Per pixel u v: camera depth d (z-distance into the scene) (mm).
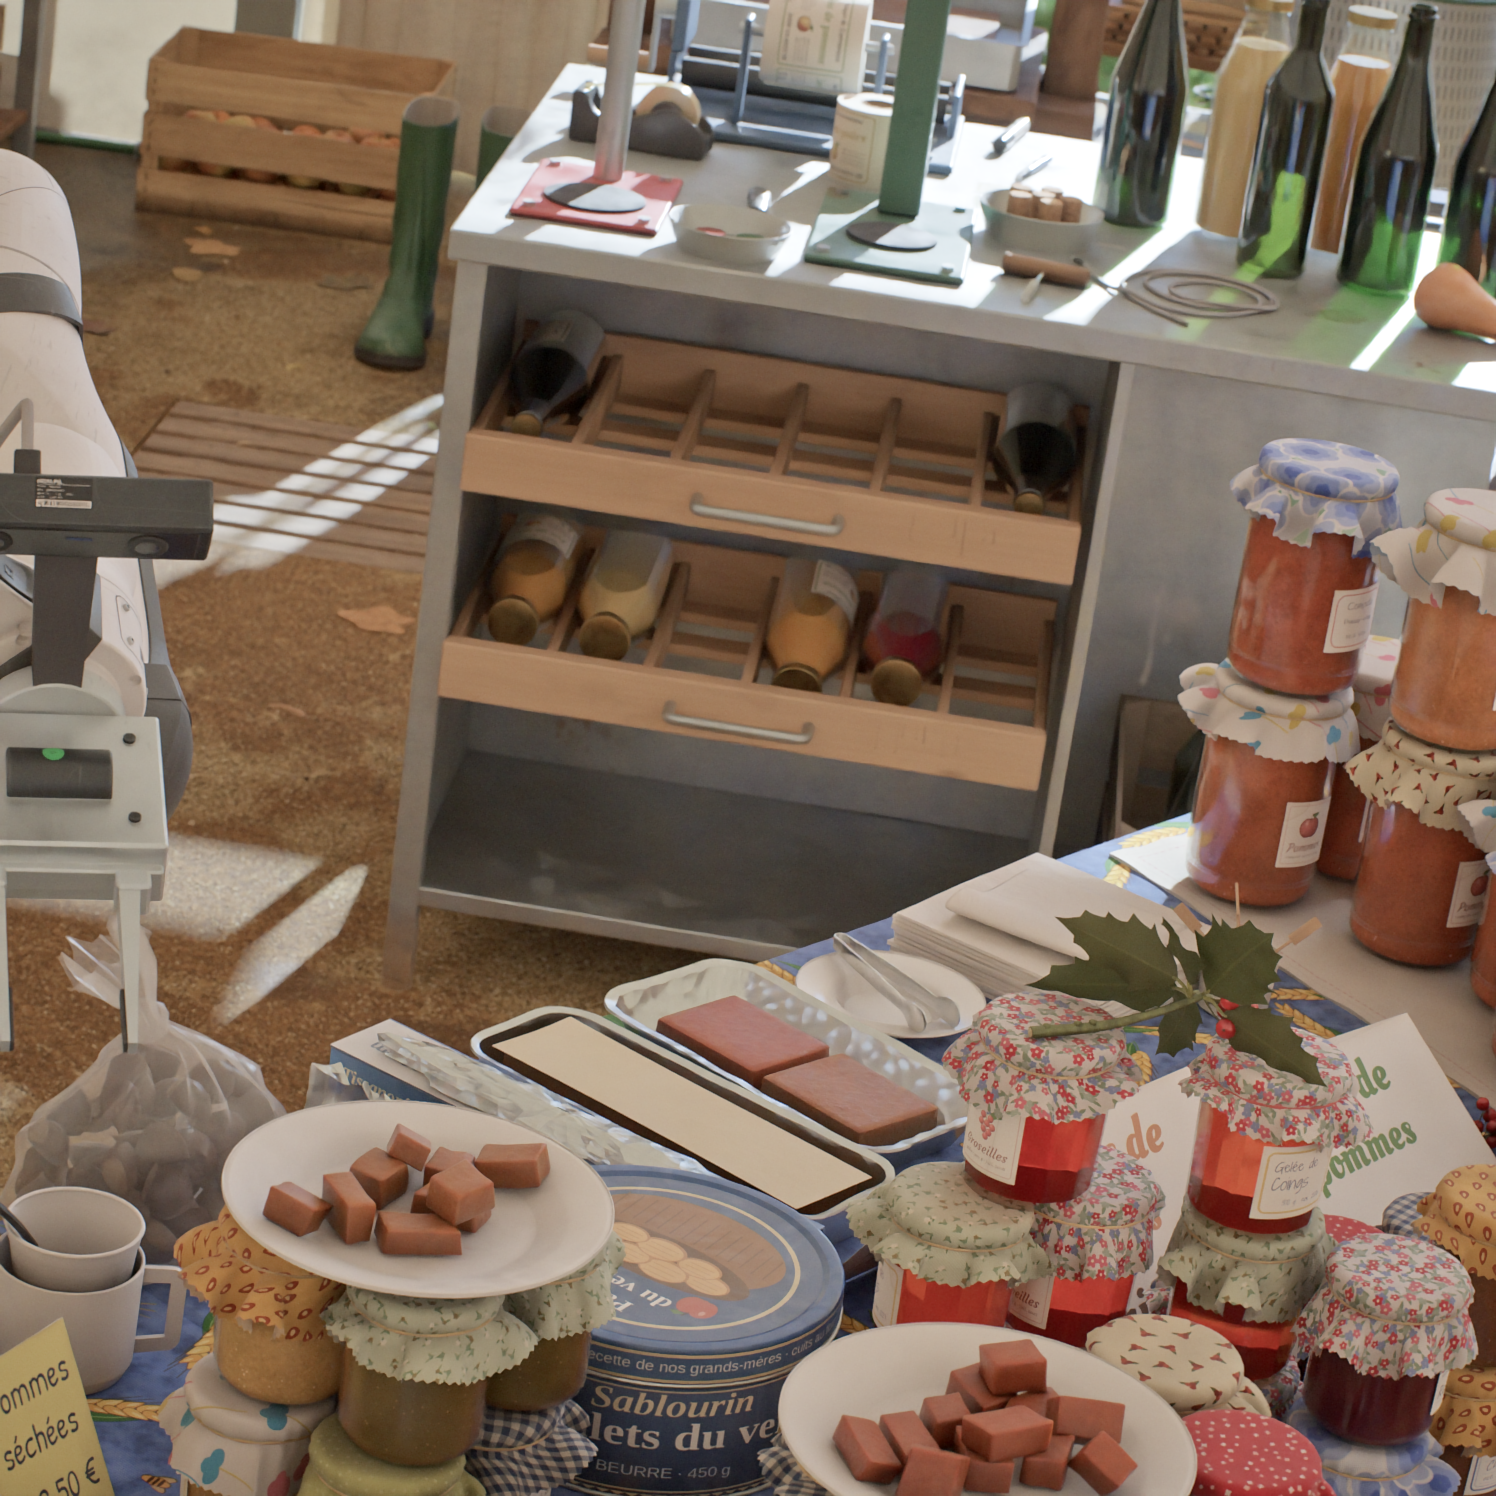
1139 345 3830
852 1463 1649
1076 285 3950
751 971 2454
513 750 4473
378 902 4359
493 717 4461
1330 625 2622
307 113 6762
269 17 7116
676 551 4343
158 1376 1983
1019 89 5760
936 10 4011
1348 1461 1895
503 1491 1824
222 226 6817
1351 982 2622
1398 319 4013
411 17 7093
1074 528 3906
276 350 6190
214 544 5342
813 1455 1650
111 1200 1979
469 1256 1789
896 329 4258
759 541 4357
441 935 4302
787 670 4051
